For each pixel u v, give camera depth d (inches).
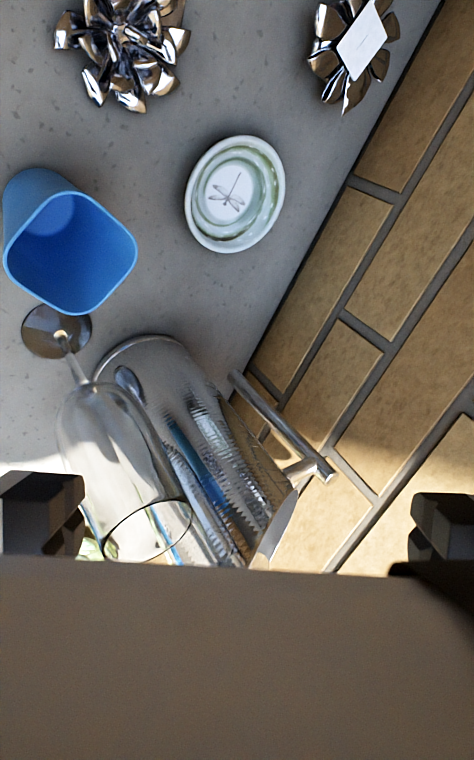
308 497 17.56
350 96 14.15
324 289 17.99
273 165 14.64
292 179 16.24
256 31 12.74
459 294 13.88
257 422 20.14
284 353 19.31
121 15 10.23
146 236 14.62
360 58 13.53
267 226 15.78
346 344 16.90
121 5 9.95
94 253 11.68
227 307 18.19
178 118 13.01
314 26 12.60
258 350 20.60
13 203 10.24
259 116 14.23
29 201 9.54
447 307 14.12
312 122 15.32
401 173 15.86
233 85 13.27
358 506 15.83
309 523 17.40
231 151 13.94
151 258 15.18
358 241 16.97
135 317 16.21
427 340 14.51
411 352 14.90
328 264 17.96
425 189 15.10
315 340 18.21
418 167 15.47
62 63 10.90
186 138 13.46
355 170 17.34
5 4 9.81
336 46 13.37
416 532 3.61
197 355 18.87
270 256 17.80
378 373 15.87
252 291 18.38
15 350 14.56
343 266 17.39
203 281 16.83
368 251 16.70
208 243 14.91
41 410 16.43
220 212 15.13
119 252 11.04
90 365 16.40
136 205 13.86
